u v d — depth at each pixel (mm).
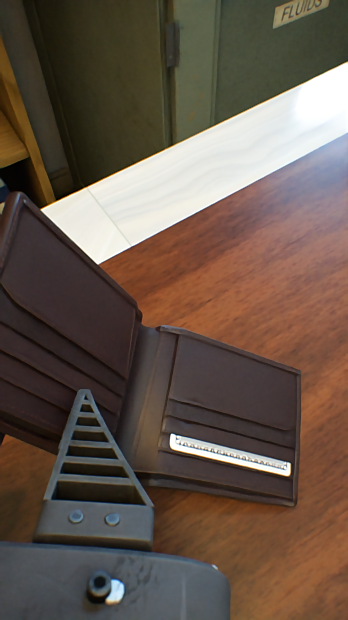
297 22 656
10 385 188
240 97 705
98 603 122
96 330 235
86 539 145
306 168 455
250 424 300
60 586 125
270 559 302
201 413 284
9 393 187
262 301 389
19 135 922
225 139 475
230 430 291
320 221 426
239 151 468
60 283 215
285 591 294
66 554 132
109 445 182
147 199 440
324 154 464
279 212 431
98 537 144
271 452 303
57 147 1330
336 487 322
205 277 400
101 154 1032
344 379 357
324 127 482
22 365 193
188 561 137
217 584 135
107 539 145
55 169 1383
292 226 424
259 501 294
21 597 121
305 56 713
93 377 230
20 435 197
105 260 408
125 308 262
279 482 301
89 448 180
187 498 319
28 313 197
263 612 289
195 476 272
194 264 406
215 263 406
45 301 204
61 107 1130
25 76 1135
